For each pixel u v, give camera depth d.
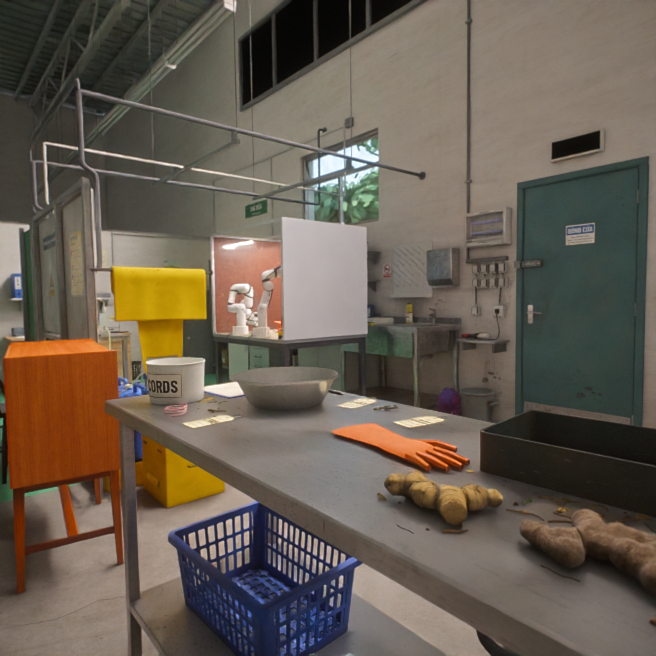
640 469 0.658
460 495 0.651
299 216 6.301
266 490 0.784
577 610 0.460
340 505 0.701
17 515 1.891
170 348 3.047
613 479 0.683
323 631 1.278
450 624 1.690
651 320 3.317
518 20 3.927
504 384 4.185
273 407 1.302
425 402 4.371
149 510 2.649
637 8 3.288
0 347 6.240
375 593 1.874
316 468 0.857
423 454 0.873
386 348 4.352
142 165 10.511
